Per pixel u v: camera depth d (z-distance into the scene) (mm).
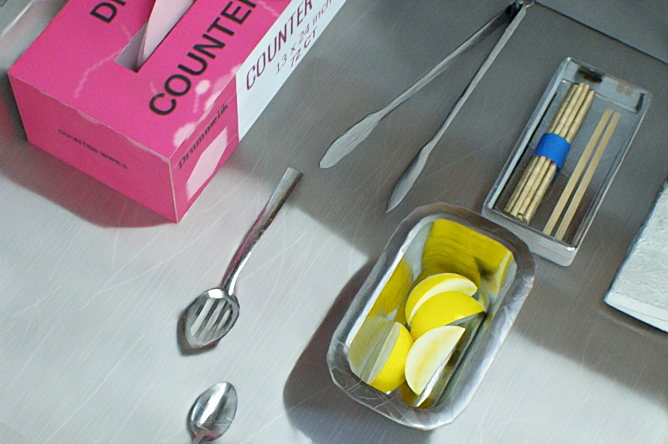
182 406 948
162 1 969
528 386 952
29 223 1019
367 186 1031
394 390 949
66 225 1018
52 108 975
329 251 1005
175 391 953
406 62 1086
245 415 944
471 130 1054
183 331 975
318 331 974
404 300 975
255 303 985
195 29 985
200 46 978
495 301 957
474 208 1021
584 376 955
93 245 1010
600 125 1049
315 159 1043
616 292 973
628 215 1017
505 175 1006
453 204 1023
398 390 949
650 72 1079
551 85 1038
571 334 971
